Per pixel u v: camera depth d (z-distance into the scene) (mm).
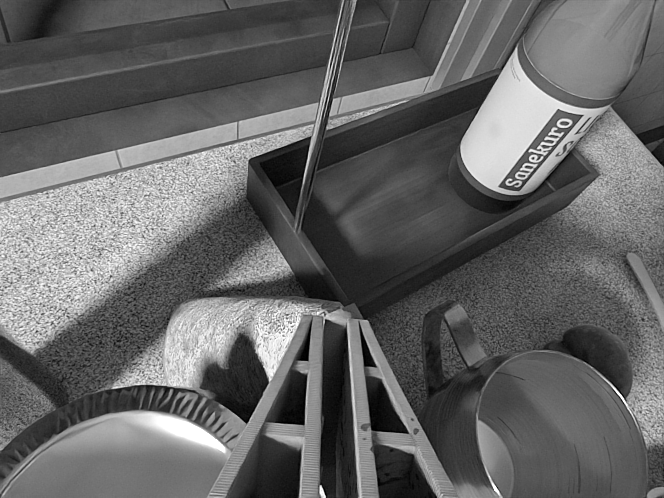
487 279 386
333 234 373
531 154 342
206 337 231
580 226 428
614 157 476
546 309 383
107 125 621
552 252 410
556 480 287
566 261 408
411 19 737
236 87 689
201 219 366
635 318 394
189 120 648
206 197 375
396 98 780
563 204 414
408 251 378
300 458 65
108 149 605
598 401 251
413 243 382
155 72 613
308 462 60
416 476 64
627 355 324
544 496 289
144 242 349
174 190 373
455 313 255
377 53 766
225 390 209
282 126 711
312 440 63
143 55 606
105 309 323
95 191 361
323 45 701
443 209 403
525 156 344
